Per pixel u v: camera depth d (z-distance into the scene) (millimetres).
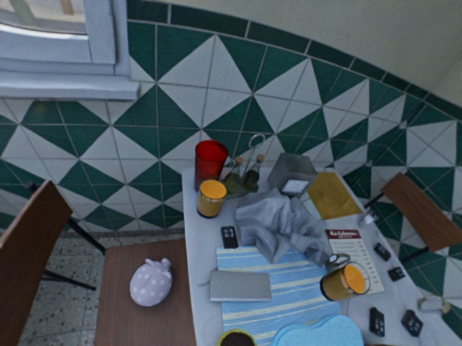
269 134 727
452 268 639
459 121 630
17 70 396
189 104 565
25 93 367
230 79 533
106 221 933
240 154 775
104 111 515
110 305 511
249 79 545
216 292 362
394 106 749
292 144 797
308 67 548
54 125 500
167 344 477
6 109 425
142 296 486
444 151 680
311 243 440
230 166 819
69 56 395
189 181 583
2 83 348
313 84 597
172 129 618
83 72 449
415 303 428
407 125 835
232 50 473
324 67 557
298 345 302
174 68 477
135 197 836
